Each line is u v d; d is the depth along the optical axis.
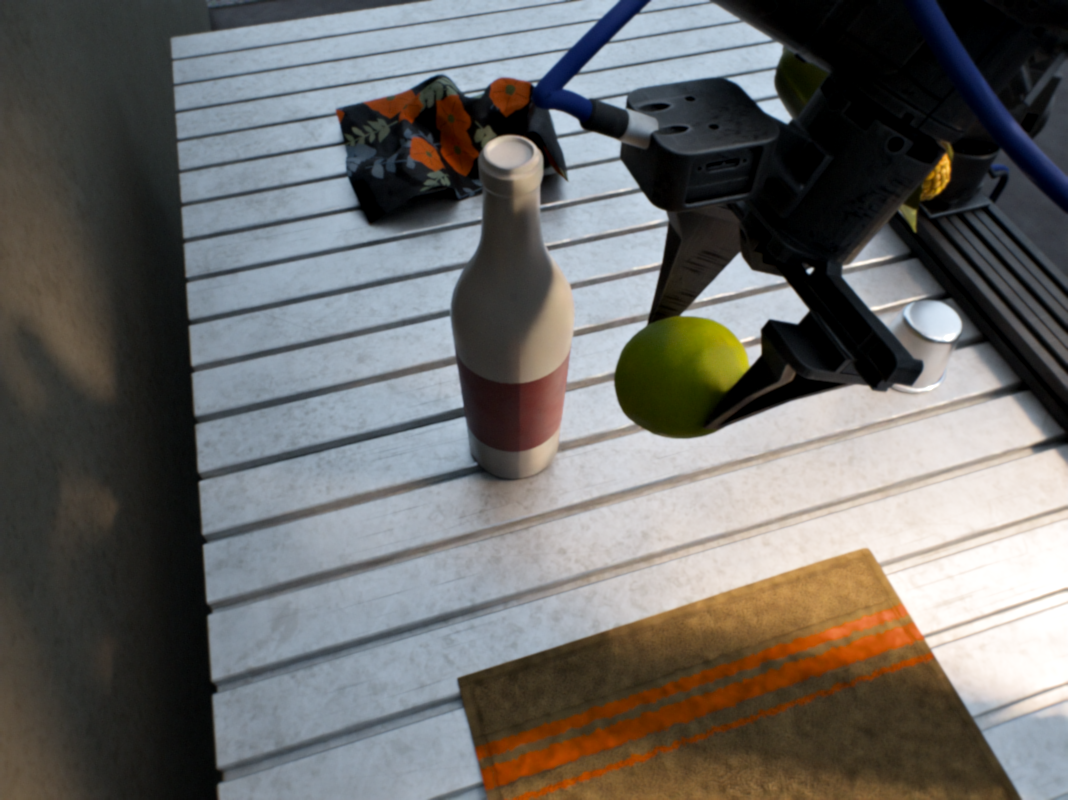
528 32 1.002
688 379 0.371
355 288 0.739
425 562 0.570
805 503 0.601
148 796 0.588
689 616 0.543
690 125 0.274
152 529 0.743
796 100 0.503
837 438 0.652
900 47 0.269
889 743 0.496
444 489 0.606
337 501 0.602
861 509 0.599
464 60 0.962
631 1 0.252
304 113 0.894
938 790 0.480
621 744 0.494
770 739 0.496
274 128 0.877
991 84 0.275
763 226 0.328
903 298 0.731
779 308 0.722
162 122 1.273
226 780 0.494
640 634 0.536
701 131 0.271
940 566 0.572
